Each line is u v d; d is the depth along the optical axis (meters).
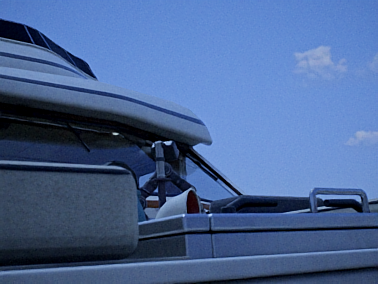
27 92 4.566
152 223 0.812
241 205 0.946
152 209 3.895
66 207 0.657
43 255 0.638
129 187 0.713
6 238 0.611
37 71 5.576
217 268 0.656
